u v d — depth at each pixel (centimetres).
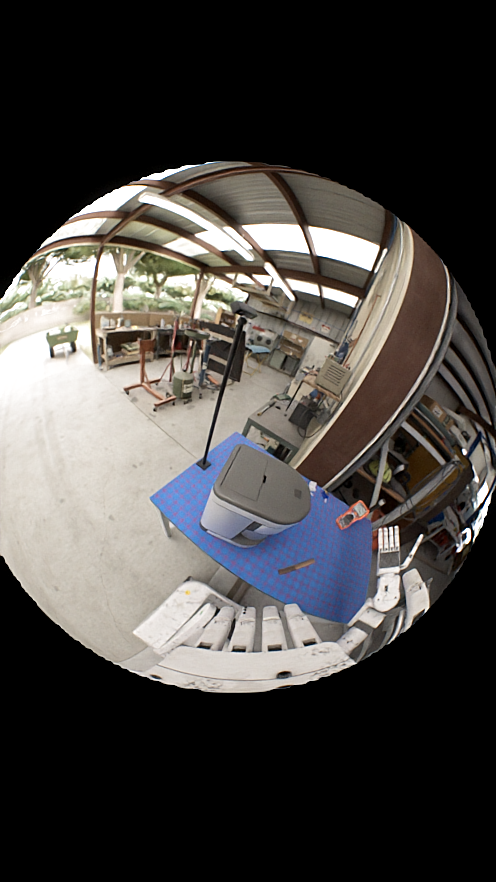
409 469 167.3
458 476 43.1
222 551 51.2
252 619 7.2
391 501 166.9
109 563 72.7
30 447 98.0
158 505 57.9
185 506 61.5
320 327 517.8
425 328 33.0
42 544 49.3
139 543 94.3
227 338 299.8
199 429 219.7
